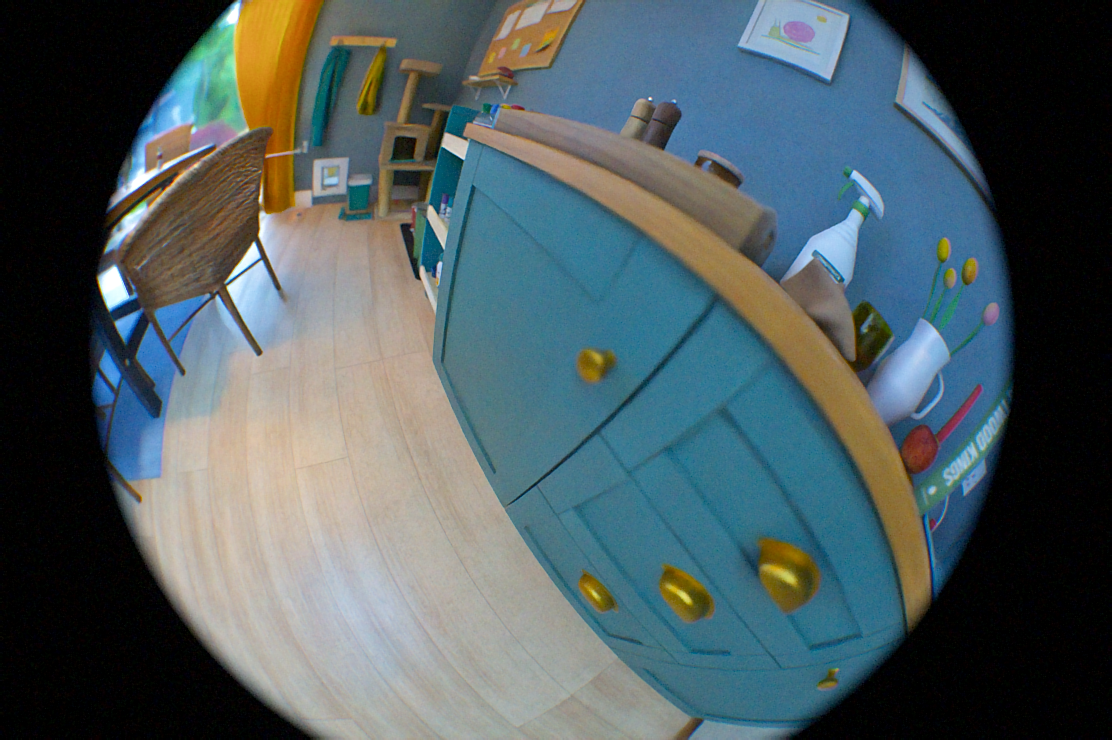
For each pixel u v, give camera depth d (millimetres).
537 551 460
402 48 863
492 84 963
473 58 1150
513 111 324
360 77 874
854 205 185
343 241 1216
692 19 264
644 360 205
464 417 615
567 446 305
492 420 496
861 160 165
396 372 833
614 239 206
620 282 210
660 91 451
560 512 352
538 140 301
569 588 400
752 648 92
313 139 952
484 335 452
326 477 489
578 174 206
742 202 153
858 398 74
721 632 133
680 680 167
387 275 1163
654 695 229
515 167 291
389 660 205
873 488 56
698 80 364
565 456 313
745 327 138
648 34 380
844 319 160
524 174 280
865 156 152
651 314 193
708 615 152
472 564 506
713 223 177
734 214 161
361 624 253
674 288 174
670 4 268
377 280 1110
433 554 487
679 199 193
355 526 443
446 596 413
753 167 365
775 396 126
